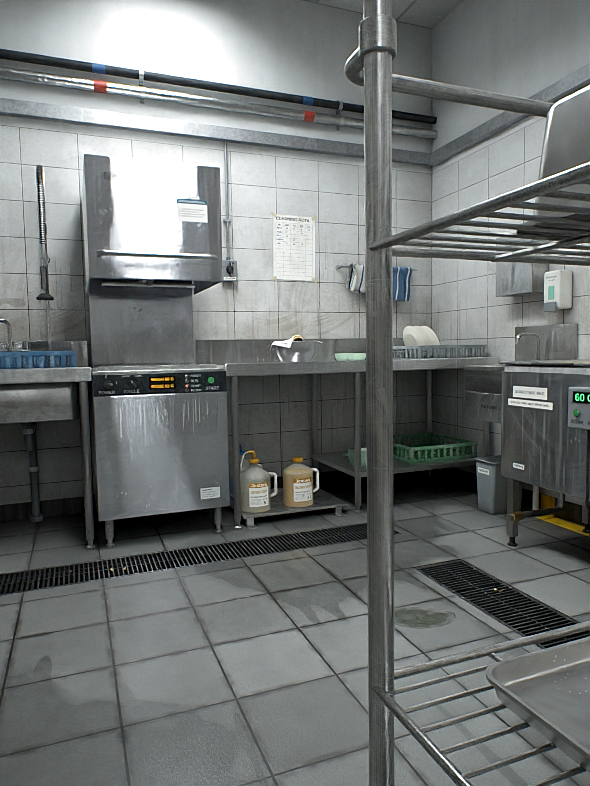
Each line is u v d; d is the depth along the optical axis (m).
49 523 3.161
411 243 0.509
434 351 3.406
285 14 3.613
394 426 4.097
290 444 3.812
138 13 3.296
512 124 3.324
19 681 1.634
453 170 3.850
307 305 3.794
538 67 3.127
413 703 1.502
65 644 1.839
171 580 2.341
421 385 4.158
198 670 1.675
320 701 1.517
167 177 2.692
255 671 1.665
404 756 1.307
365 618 1.981
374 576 0.535
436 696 1.530
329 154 3.782
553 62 3.031
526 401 2.508
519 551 2.603
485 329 3.619
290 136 3.624
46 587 2.292
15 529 3.062
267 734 1.390
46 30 3.130
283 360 3.157
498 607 2.063
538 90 3.134
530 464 2.503
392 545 0.536
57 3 3.141
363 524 3.052
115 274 2.635
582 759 0.425
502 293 3.283
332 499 3.338
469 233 0.464
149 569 2.669
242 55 3.531
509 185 3.370
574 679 0.541
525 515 2.610
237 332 3.631
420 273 4.095
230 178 3.552
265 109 3.534
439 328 4.073
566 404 2.305
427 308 4.135
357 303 3.927
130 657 1.753
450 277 3.930
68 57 3.178
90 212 2.579
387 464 0.526
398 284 3.933
